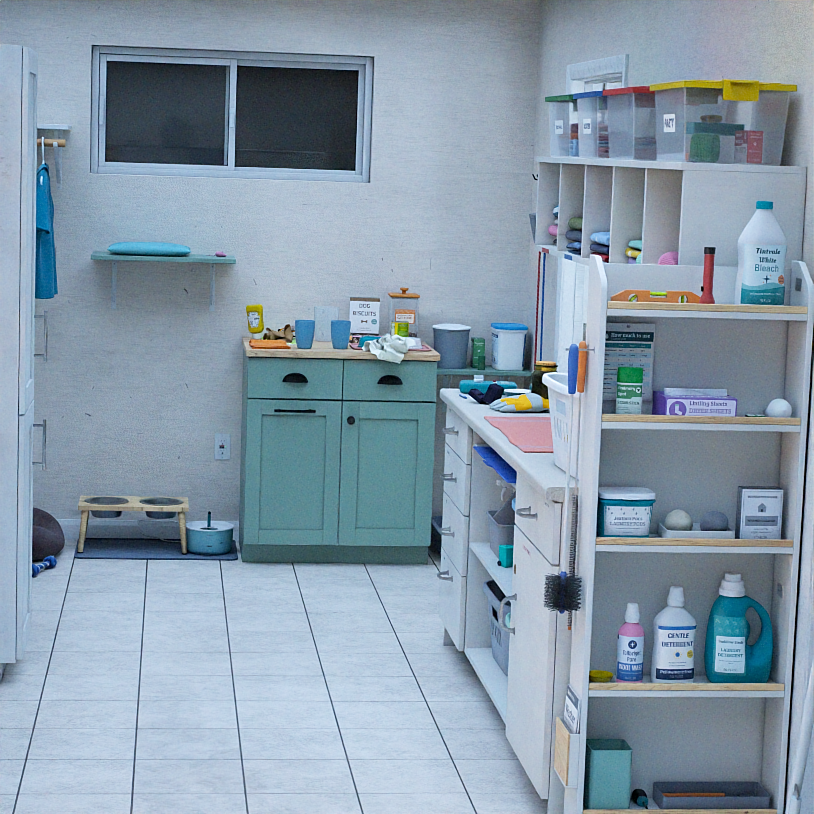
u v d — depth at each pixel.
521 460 5.380
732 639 4.918
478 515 6.495
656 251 5.331
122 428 8.662
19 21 8.388
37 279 8.112
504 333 8.576
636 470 4.955
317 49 8.543
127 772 5.510
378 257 8.690
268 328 8.436
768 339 4.949
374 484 8.278
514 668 5.505
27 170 6.117
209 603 7.568
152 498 8.581
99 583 7.841
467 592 6.525
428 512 8.312
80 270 8.552
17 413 6.202
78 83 8.449
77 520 8.686
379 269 8.697
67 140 8.475
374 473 8.272
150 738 5.832
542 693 5.092
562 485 4.995
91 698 6.226
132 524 8.712
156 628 7.150
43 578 7.894
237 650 6.879
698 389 4.869
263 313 8.665
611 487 4.928
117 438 8.665
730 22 5.659
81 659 6.688
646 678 4.993
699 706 5.055
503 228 8.735
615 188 5.697
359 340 8.361
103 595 7.638
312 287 8.675
